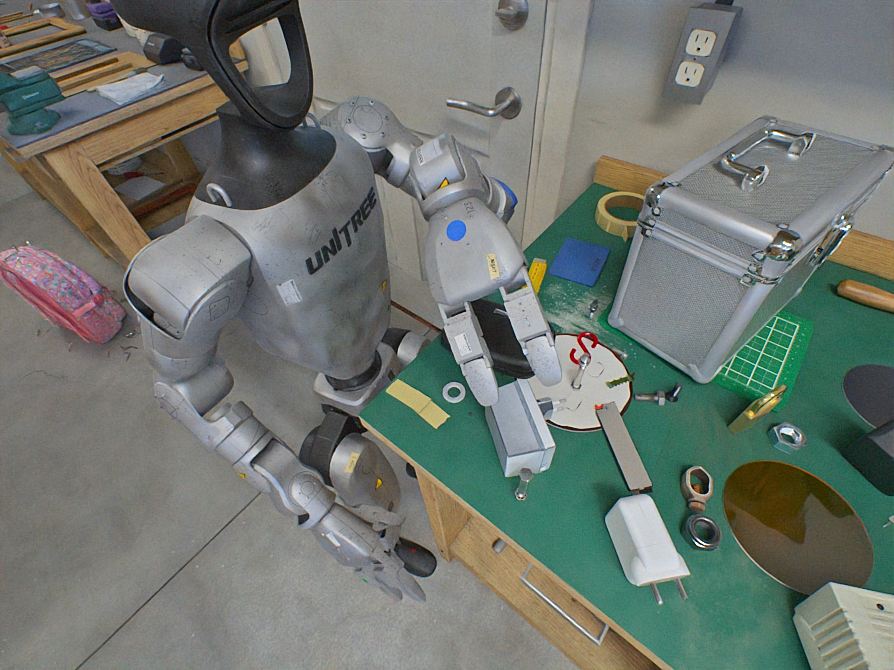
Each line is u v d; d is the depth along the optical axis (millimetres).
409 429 527
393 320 1788
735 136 500
